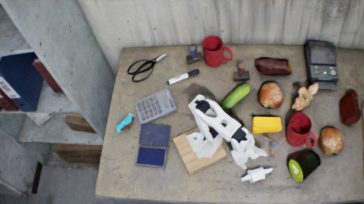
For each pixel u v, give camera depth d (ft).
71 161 6.474
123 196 3.718
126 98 4.313
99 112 4.771
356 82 3.800
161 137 3.893
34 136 5.572
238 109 3.948
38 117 5.484
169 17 4.097
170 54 4.511
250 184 3.514
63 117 5.631
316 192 3.317
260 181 3.506
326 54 3.716
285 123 3.752
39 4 3.085
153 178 3.753
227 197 3.499
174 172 3.740
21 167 6.100
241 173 3.589
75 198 6.467
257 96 3.979
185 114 4.048
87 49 4.316
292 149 3.595
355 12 3.439
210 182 3.610
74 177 6.684
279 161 3.564
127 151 3.966
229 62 4.278
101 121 4.848
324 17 3.671
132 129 4.089
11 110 4.562
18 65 4.028
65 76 3.748
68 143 5.421
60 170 6.817
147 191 3.695
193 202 3.554
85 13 4.137
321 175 3.388
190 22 4.141
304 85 3.926
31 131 5.634
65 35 3.697
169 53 4.522
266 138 3.483
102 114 4.883
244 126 3.835
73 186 6.595
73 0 3.827
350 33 3.801
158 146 3.922
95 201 6.365
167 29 4.303
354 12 3.445
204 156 3.668
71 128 5.409
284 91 3.941
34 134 5.592
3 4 2.530
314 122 3.684
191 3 3.841
